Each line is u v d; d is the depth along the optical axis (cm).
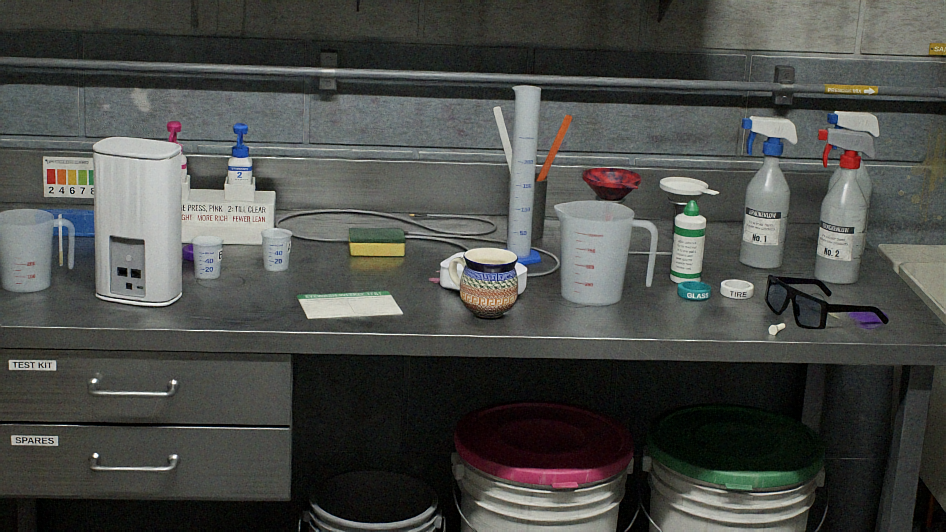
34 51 315.5
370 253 302.1
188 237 305.3
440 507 350.3
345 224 319.2
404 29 319.5
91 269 288.5
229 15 316.2
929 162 335.9
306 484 346.4
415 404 342.9
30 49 315.4
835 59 327.7
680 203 312.5
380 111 324.0
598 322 276.9
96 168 268.5
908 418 282.6
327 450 344.9
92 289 279.4
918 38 327.7
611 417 316.1
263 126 323.1
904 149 334.3
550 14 320.8
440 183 326.7
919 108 331.9
